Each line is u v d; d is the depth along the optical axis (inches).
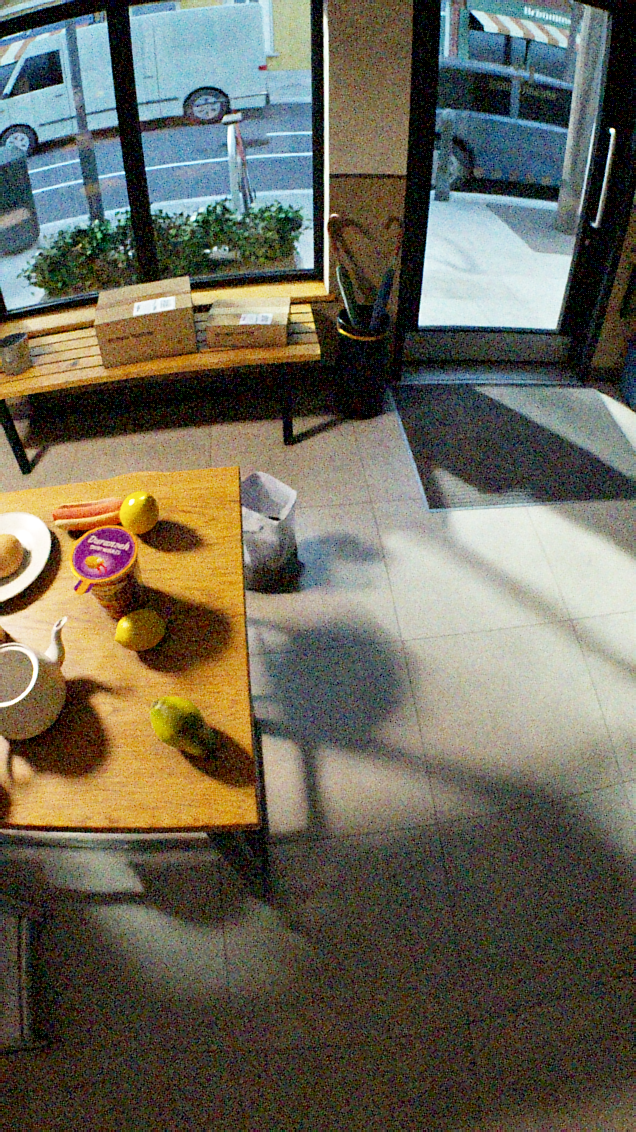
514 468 94.27
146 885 56.67
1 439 102.12
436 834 60.11
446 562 82.86
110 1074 42.32
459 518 87.82
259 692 71.32
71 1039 44.52
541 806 61.24
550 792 62.20
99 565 30.34
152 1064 43.63
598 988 46.87
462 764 65.06
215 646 32.19
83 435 101.36
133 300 81.00
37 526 36.90
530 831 59.52
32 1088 39.71
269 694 71.15
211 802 26.90
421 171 81.44
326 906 55.55
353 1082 42.82
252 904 55.72
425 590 80.04
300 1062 44.47
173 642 32.35
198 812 26.57
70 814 26.23
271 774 64.97
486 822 60.60
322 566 82.73
